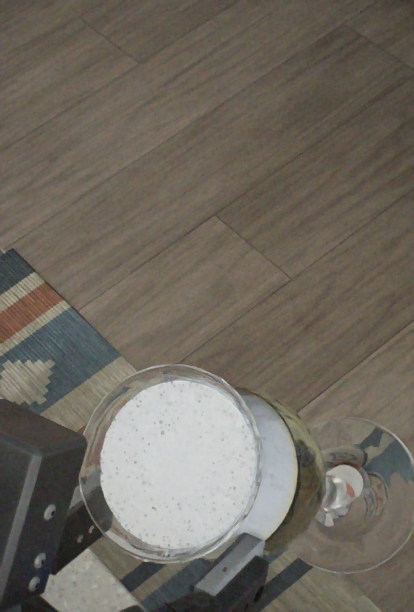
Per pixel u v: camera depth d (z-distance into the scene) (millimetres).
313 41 2554
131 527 435
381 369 2091
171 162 2399
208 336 2161
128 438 442
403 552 1900
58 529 323
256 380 2101
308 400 2070
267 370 2110
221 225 2299
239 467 427
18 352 2172
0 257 2299
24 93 2545
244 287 2214
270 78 2504
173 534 430
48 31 2647
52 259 2290
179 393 438
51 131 2476
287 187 2337
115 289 2237
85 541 450
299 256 2242
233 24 2605
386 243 2241
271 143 2404
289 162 2372
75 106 2510
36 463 303
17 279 2265
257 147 2401
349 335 2135
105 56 2586
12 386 2133
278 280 2216
